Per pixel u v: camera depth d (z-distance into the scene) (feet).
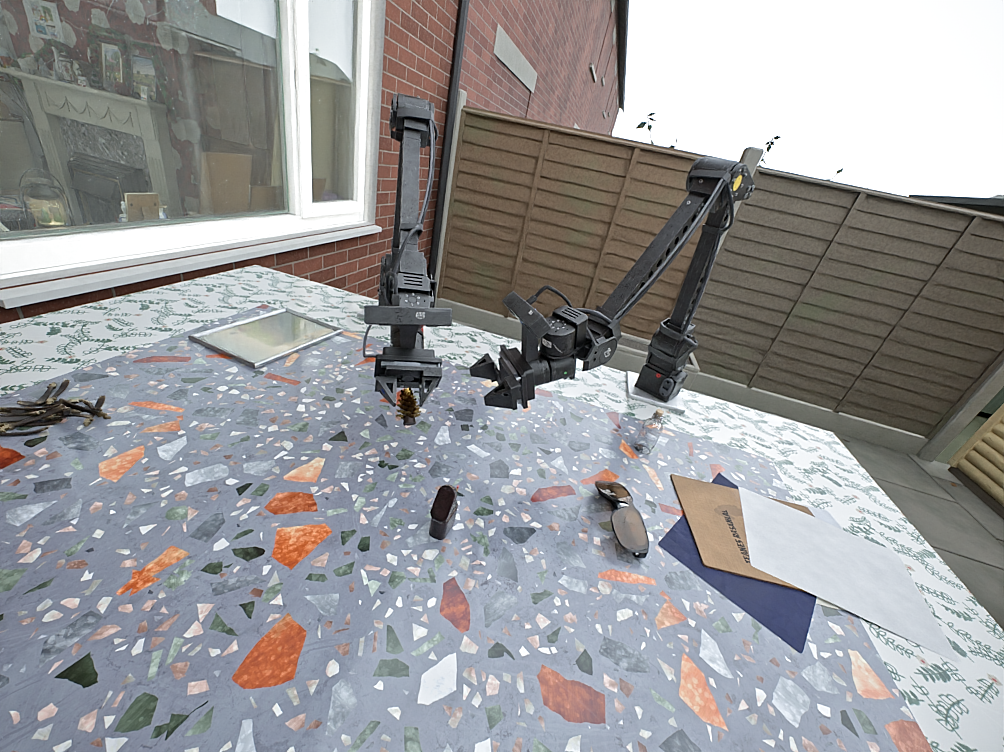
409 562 1.775
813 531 2.445
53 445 1.948
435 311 1.935
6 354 2.460
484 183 10.473
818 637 1.843
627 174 9.454
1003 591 6.616
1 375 2.296
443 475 2.279
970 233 8.240
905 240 8.632
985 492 8.973
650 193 9.544
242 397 2.533
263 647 1.393
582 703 1.431
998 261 8.363
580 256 10.567
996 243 8.253
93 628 1.346
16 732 1.108
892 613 2.033
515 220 10.649
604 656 1.587
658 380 3.521
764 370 10.512
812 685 1.646
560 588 1.807
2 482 1.733
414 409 2.132
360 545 1.801
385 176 8.161
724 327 10.351
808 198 8.763
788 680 1.645
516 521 2.092
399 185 3.268
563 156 9.717
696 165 2.491
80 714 1.163
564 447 2.729
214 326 3.233
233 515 1.809
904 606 2.096
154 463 1.971
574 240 10.443
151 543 1.629
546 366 2.220
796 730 1.489
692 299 3.111
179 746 1.145
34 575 1.449
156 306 3.339
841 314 9.523
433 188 10.437
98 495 1.767
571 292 11.033
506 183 10.338
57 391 2.249
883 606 2.056
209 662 1.327
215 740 1.170
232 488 1.932
